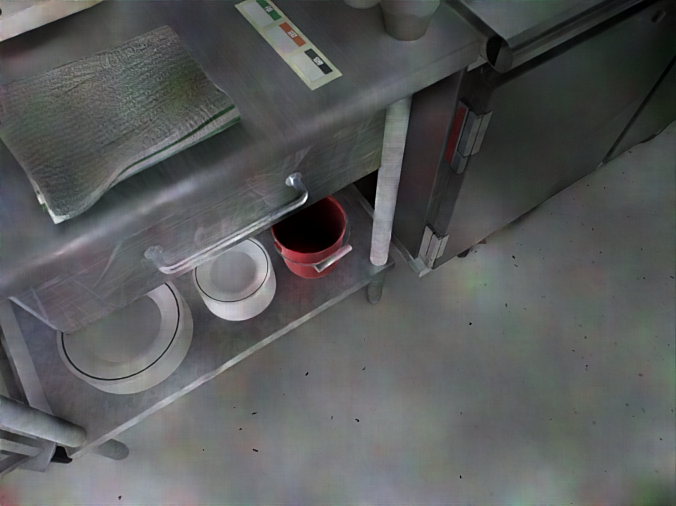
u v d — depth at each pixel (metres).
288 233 1.265
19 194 0.567
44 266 0.545
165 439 1.321
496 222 1.308
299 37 0.676
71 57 0.665
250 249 1.158
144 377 1.048
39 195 0.547
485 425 1.331
